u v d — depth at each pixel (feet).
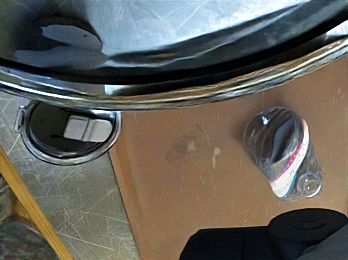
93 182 1.702
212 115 1.636
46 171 1.611
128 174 1.666
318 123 1.810
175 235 2.009
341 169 2.041
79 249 1.921
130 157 1.654
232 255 0.462
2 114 1.420
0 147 1.502
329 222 0.463
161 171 1.741
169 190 1.818
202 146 1.717
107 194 1.760
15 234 4.939
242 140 1.753
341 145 1.935
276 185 1.702
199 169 1.789
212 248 0.472
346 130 1.883
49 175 1.626
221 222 2.038
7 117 1.432
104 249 1.963
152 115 1.566
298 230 0.458
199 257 0.472
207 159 1.767
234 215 2.032
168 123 1.606
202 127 1.659
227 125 1.685
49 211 1.736
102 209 1.804
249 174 1.886
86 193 1.728
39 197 1.678
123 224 1.892
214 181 1.855
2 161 1.539
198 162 1.764
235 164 1.826
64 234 1.838
